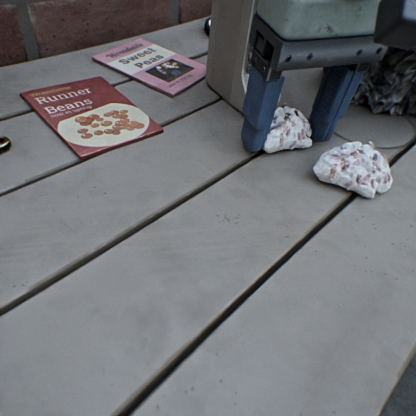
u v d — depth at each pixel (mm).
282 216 309
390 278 275
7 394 200
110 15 518
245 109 344
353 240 297
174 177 332
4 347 216
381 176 326
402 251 294
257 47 311
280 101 447
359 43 301
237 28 379
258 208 313
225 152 366
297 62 291
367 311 253
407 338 243
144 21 560
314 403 209
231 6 378
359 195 337
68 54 477
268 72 299
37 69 442
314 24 274
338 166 326
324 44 289
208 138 380
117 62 468
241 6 365
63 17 475
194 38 555
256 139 344
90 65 464
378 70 440
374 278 273
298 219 308
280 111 363
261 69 307
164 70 466
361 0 276
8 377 206
